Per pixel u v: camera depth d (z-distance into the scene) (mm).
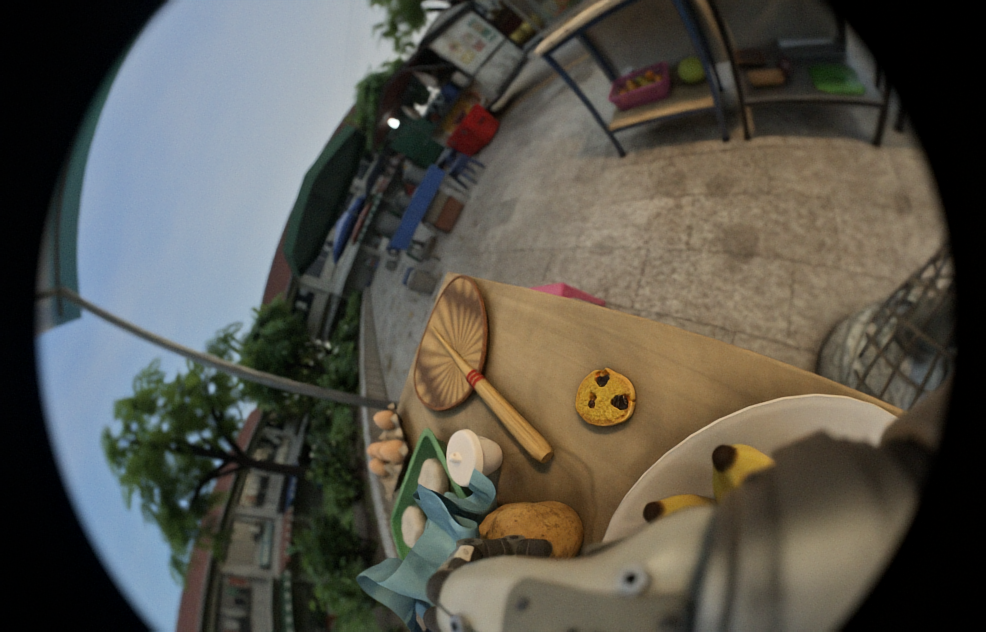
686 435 104
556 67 680
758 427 63
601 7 319
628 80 760
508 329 274
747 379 85
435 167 2540
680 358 123
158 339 258
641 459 121
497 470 215
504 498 195
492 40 2478
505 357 263
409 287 2806
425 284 2739
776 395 68
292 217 1781
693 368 114
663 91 642
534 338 236
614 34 605
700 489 79
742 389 86
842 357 173
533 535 97
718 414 93
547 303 236
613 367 160
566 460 163
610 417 141
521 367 238
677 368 123
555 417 186
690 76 484
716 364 103
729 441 73
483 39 2403
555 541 95
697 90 514
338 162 2652
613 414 141
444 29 2027
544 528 100
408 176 2509
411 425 418
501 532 104
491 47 2537
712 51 394
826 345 245
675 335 129
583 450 156
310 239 3101
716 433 78
